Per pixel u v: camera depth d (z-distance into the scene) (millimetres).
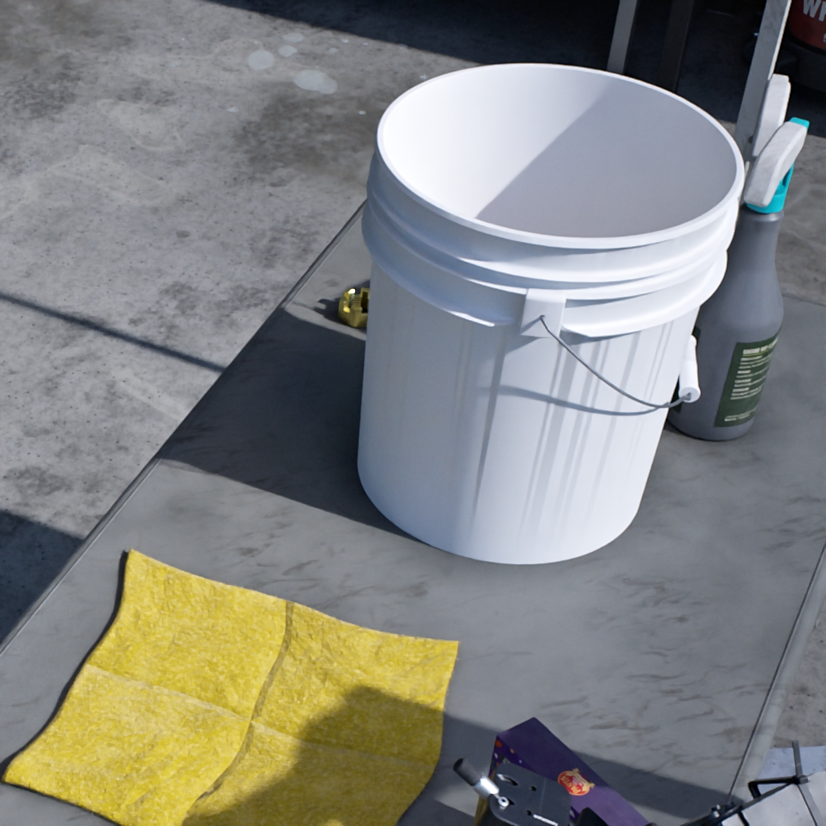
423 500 1759
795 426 1914
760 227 1767
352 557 1773
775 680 1643
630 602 1722
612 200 1794
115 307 3416
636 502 1788
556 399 1633
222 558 1774
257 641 1684
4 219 3647
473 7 4310
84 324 3377
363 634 1687
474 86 1754
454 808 1540
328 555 1776
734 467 1866
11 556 2908
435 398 1681
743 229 1780
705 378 1857
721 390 1856
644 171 1756
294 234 3593
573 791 1381
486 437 1675
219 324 3371
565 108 1767
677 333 1637
